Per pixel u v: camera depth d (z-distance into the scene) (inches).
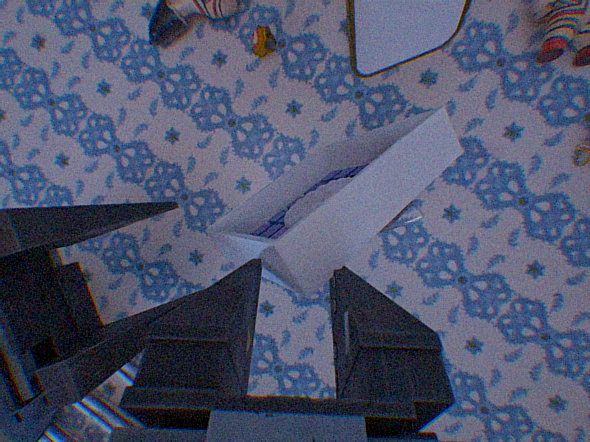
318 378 15.16
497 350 14.13
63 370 6.97
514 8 13.35
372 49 12.68
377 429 3.61
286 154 14.80
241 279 5.83
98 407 15.78
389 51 13.03
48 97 16.09
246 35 14.74
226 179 15.20
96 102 15.79
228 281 5.70
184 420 3.62
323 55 14.37
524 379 14.05
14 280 7.34
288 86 14.63
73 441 16.52
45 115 16.16
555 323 13.78
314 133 14.60
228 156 15.13
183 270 15.70
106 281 16.22
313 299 15.00
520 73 13.45
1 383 6.88
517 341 14.01
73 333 8.58
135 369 15.56
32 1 15.92
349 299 4.97
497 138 13.68
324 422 3.19
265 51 13.98
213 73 15.02
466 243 14.05
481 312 14.13
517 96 13.51
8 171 16.57
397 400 3.46
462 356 14.32
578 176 13.38
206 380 3.59
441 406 3.56
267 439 3.09
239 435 3.11
